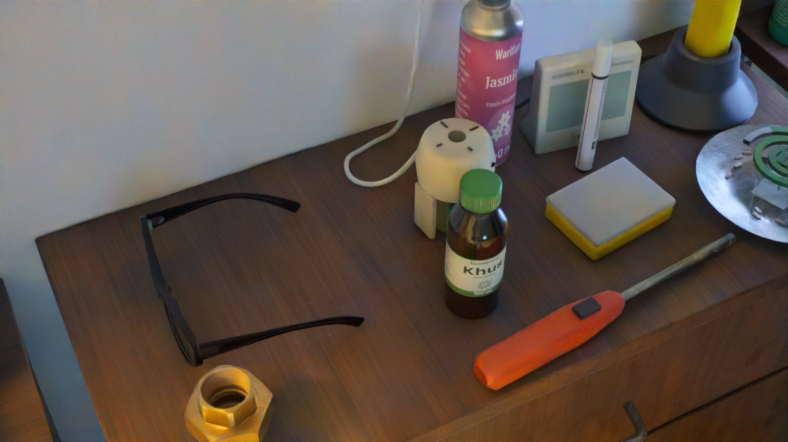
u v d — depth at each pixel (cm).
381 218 92.6
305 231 91.5
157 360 82.1
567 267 88.9
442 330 84.3
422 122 101.3
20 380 83.1
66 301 86.0
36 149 85.3
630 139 99.9
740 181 95.9
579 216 89.6
